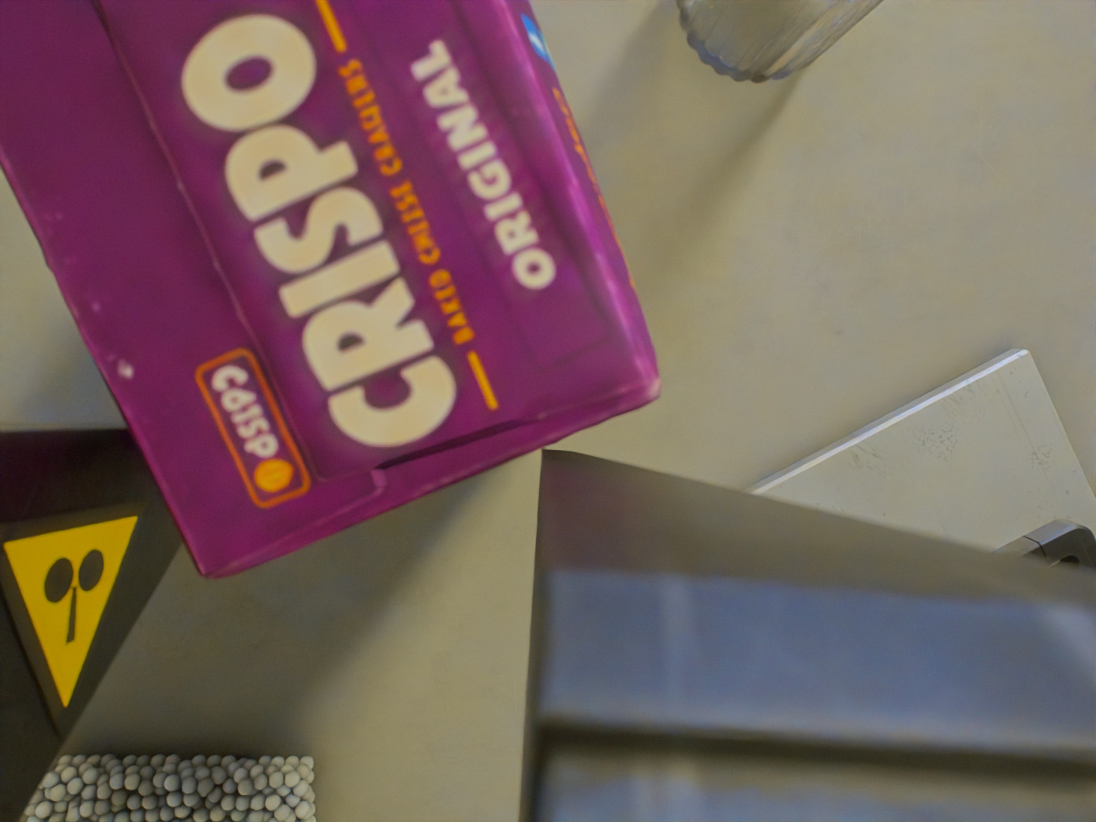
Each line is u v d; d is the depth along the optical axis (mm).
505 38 76
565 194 78
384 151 77
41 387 293
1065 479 292
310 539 86
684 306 291
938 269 291
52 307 289
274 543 86
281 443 83
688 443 299
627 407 82
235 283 80
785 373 295
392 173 77
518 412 81
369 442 82
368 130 77
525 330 80
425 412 81
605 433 298
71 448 80
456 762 317
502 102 77
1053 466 292
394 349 80
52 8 77
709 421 298
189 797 292
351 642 309
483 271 79
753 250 289
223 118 77
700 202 286
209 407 83
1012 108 282
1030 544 288
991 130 284
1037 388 287
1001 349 295
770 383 296
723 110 281
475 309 79
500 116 77
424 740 315
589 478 61
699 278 290
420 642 309
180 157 78
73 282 83
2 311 289
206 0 75
